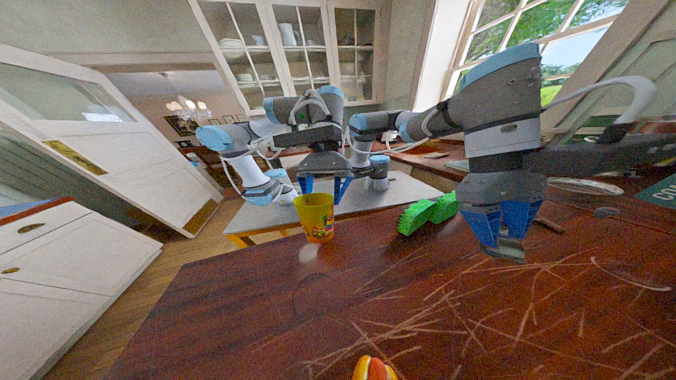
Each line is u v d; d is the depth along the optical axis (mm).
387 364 176
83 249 931
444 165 747
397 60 1351
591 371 158
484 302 221
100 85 1209
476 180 180
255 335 213
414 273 271
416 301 231
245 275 302
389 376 147
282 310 239
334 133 198
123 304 996
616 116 522
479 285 243
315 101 230
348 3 1134
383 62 1452
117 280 1022
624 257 259
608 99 565
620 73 530
